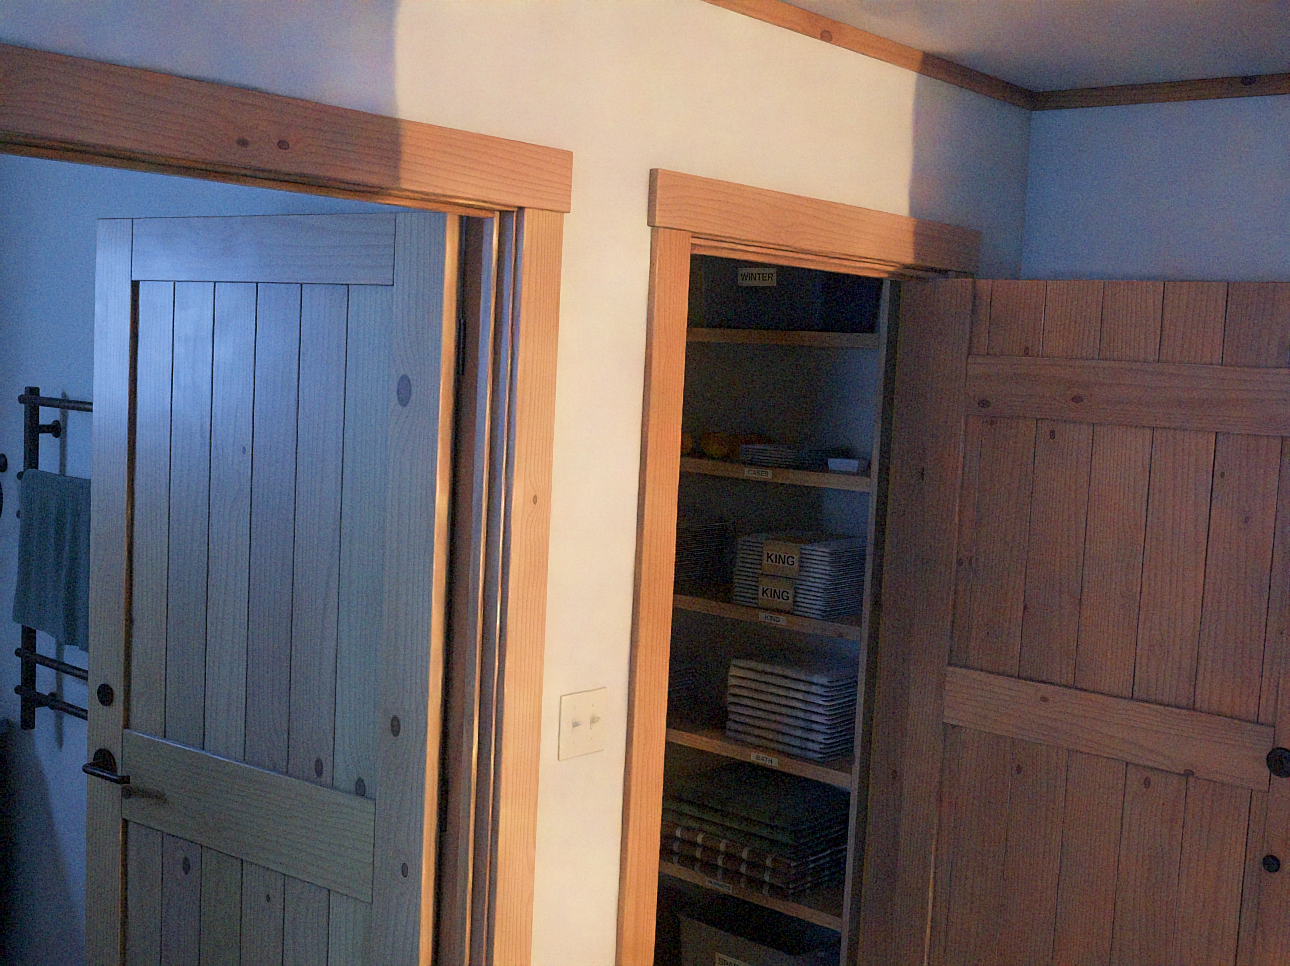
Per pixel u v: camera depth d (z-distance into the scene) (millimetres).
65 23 1829
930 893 3465
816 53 2991
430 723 2528
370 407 2583
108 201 3438
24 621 3527
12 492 3780
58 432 3606
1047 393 3234
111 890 3042
